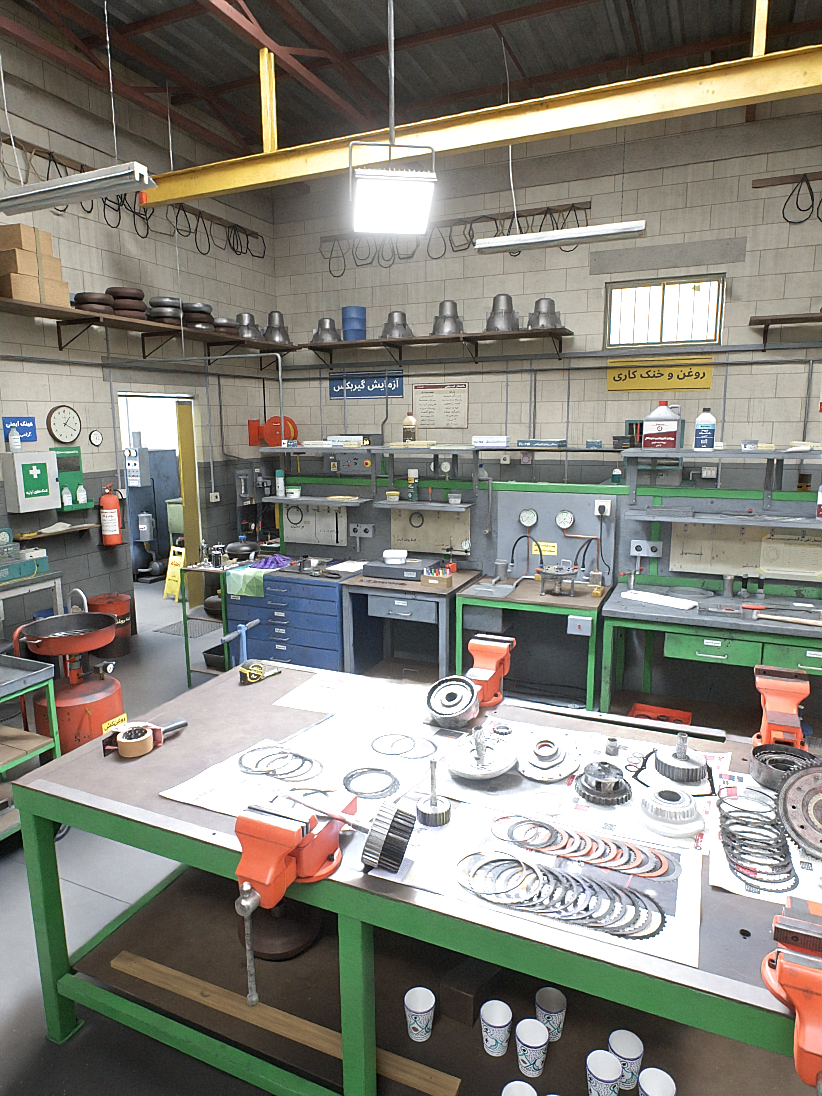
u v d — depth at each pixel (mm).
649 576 4009
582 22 4938
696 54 5449
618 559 4080
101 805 1804
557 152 6193
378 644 4763
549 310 6091
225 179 4731
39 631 3412
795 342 5652
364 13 4810
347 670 4246
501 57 5037
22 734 3078
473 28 4901
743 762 2002
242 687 2604
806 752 1925
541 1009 1799
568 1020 1880
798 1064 1001
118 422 5755
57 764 2025
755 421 5914
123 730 2110
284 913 2163
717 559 3824
